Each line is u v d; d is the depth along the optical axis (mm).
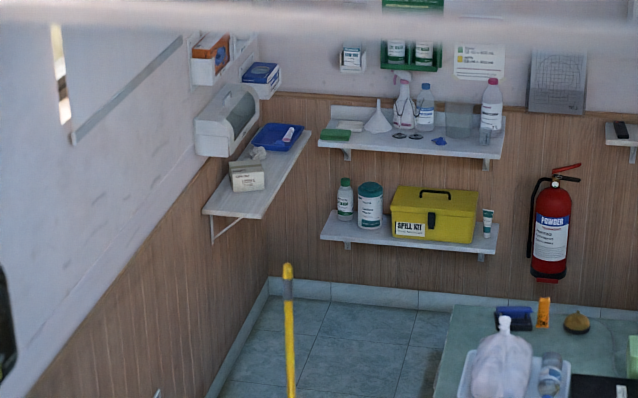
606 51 1086
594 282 4891
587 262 4859
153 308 3714
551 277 4730
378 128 4667
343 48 4689
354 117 4790
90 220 3168
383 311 5127
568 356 3458
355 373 4684
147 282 3639
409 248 5015
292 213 5067
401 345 4871
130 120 3406
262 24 1151
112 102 3183
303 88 4813
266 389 4588
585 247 4831
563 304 4967
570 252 4856
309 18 1136
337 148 4886
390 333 4960
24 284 2794
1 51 2584
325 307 5166
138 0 1178
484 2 4492
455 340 3550
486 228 4723
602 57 4483
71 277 3071
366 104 4773
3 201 2652
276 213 5084
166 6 1165
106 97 3150
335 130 4629
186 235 3995
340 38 1138
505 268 4955
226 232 4488
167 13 1167
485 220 4715
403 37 1124
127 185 3425
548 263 4707
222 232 4259
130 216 3470
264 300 5185
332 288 5184
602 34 1080
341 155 4896
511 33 1100
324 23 1137
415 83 4696
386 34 1126
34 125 2780
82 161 3082
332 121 4786
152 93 3572
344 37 1137
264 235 5093
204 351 4321
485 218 4712
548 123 4636
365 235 4777
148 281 3647
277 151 4604
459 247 4674
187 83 3900
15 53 2652
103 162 3227
